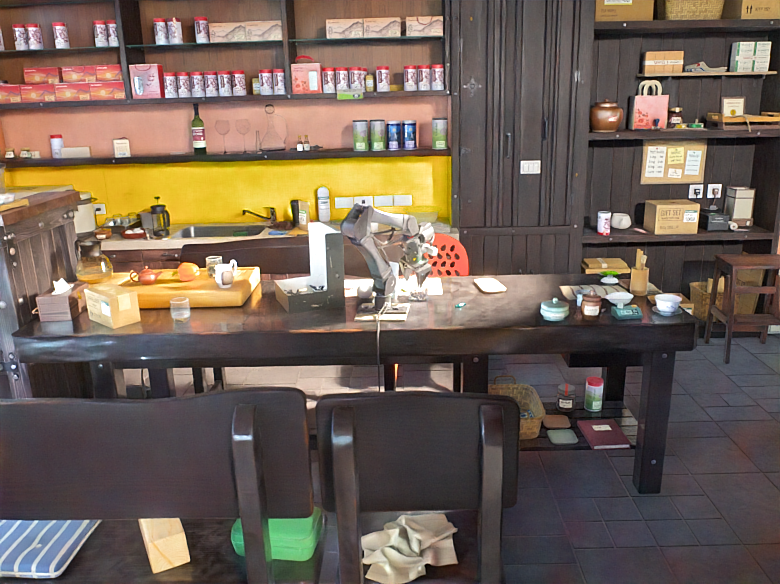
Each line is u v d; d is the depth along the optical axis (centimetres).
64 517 145.5
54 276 281.3
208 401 136.7
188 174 423.4
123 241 382.4
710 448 289.5
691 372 367.7
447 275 373.2
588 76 369.5
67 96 381.3
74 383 296.3
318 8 392.4
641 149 414.3
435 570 155.7
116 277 288.5
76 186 426.4
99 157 399.1
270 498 143.3
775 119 378.1
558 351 235.1
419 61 400.5
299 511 144.2
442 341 234.3
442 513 177.1
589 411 290.4
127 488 143.1
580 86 371.1
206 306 262.3
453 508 142.9
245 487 135.4
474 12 360.6
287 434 138.7
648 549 226.8
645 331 232.4
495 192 389.1
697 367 374.1
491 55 365.5
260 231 422.5
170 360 238.3
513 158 382.1
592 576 215.1
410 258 254.1
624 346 234.1
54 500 144.3
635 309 237.8
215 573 156.4
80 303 259.9
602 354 249.7
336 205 427.2
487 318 241.7
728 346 375.4
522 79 370.5
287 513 144.4
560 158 382.9
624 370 296.2
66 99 381.8
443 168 420.4
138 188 426.3
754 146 412.8
